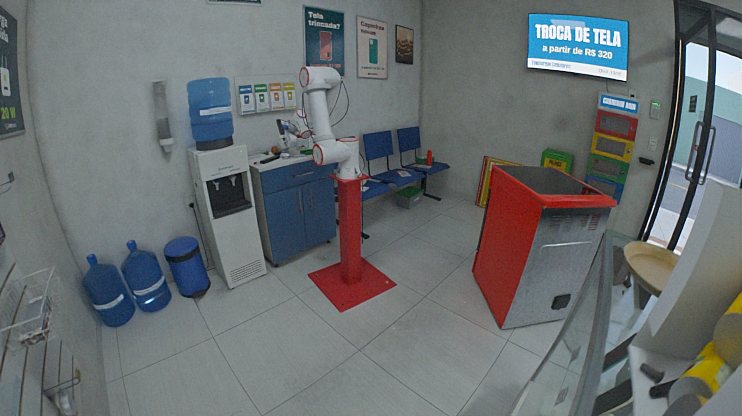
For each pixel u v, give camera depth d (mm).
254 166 1745
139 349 1214
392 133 3118
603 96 1652
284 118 2149
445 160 3311
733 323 103
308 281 1914
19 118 714
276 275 1971
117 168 1383
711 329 162
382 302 1711
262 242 2044
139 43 1245
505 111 2583
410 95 3154
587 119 1982
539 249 1175
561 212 1096
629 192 1826
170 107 1525
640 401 177
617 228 1976
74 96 1063
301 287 1853
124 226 1495
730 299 140
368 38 2461
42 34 778
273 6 1759
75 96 1068
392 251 2262
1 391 223
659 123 1459
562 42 1866
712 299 163
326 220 2221
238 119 1888
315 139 1433
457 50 2743
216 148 1513
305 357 1317
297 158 1905
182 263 1581
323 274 1968
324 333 1477
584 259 1201
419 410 1022
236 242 1726
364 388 1148
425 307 1652
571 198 1065
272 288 1832
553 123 2246
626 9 1338
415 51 2997
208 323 1489
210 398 1032
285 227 1960
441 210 2980
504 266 1433
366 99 2696
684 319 196
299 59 2067
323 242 2405
